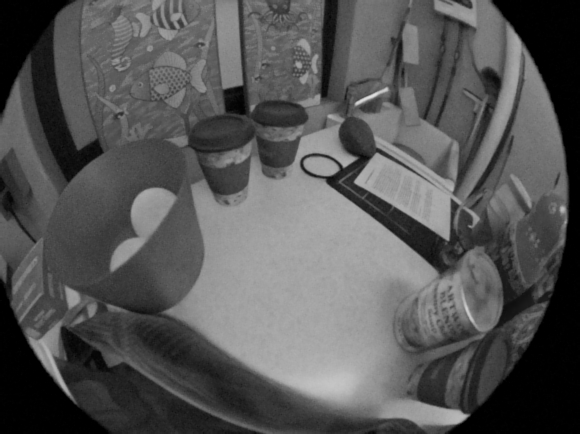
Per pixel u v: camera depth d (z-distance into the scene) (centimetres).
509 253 9.5
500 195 15.2
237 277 20.5
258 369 13.3
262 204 28.4
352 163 36.7
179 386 7.3
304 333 16.3
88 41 12.1
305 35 43.9
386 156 40.0
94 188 17.4
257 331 16.3
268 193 30.1
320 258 22.6
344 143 38.6
